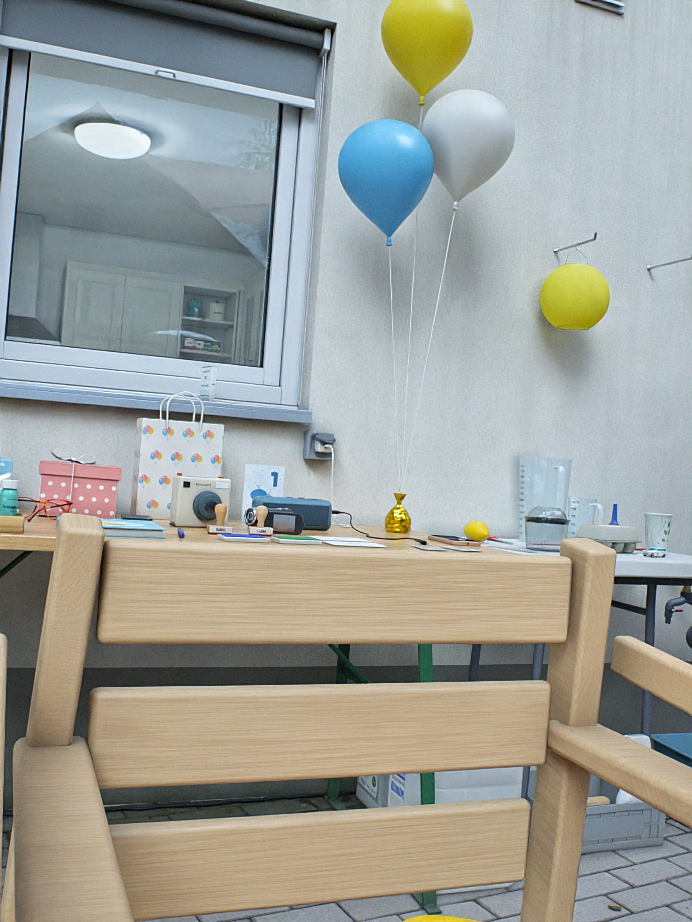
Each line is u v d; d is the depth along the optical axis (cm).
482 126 225.4
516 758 62.9
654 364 290.6
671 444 293.6
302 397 256.4
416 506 262.4
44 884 34.8
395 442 259.6
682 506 295.7
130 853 55.2
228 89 247.3
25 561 225.5
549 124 275.2
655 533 250.9
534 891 67.6
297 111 259.9
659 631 293.6
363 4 253.4
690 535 297.1
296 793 251.5
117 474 205.4
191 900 56.5
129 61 237.9
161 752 54.3
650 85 288.1
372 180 220.7
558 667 64.7
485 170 231.9
